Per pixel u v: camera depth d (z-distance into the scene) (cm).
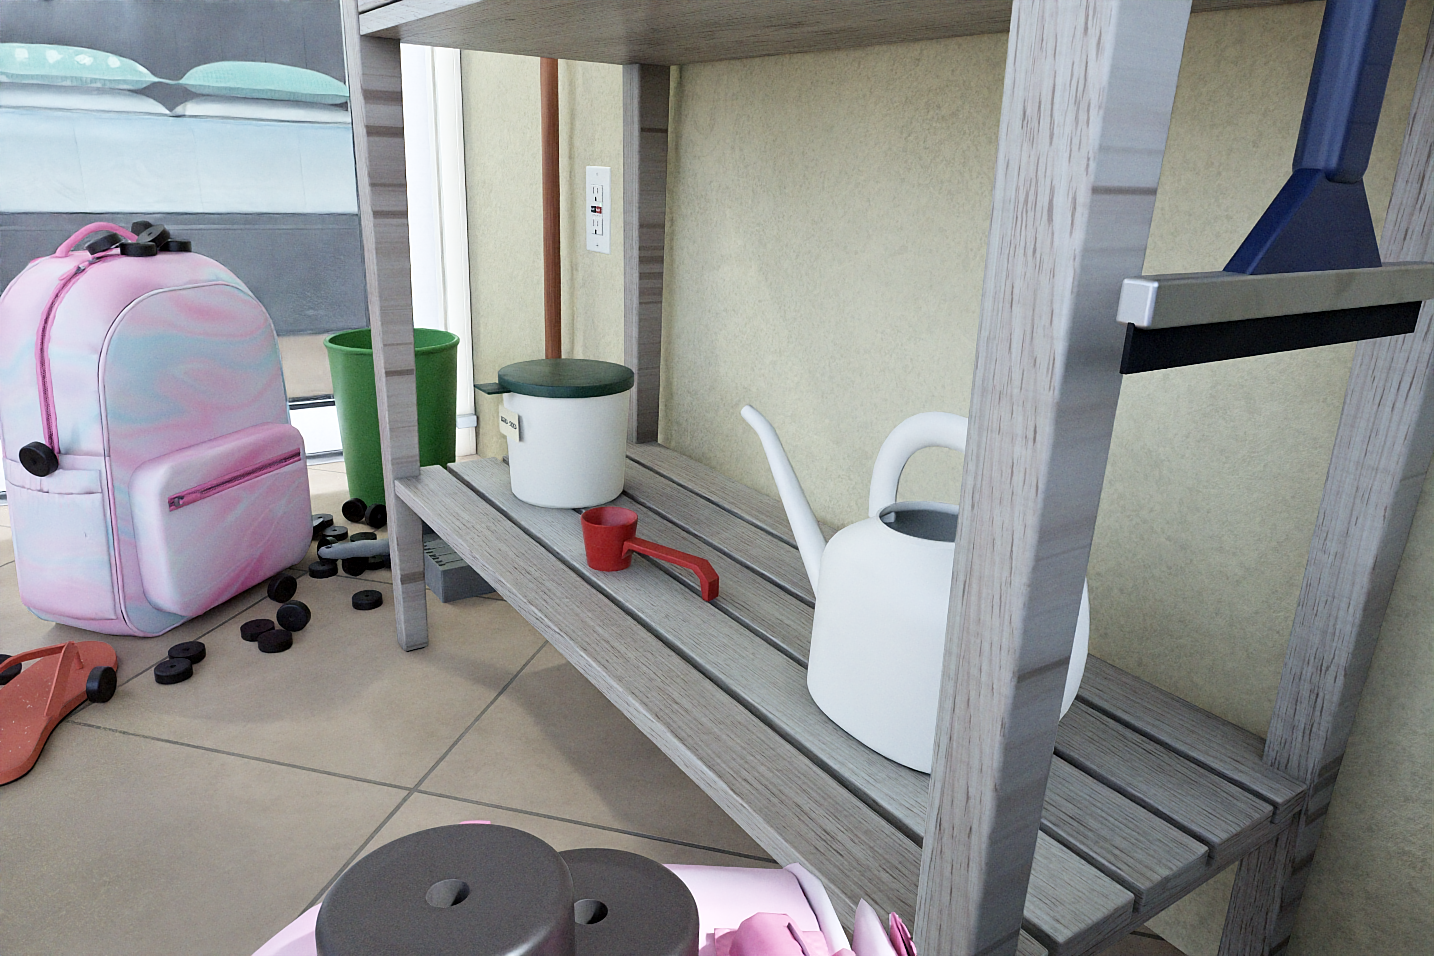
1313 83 31.9
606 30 82.8
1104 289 33.5
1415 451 53.5
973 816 40.3
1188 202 67.0
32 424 107.9
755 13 69.9
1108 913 49.2
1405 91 55.6
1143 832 55.3
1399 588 59.6
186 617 121.3
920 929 44.3
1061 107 31.9
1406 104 55.6
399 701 105.8
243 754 95.6
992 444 36.4
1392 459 53.5
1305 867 63.3
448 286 180.4
